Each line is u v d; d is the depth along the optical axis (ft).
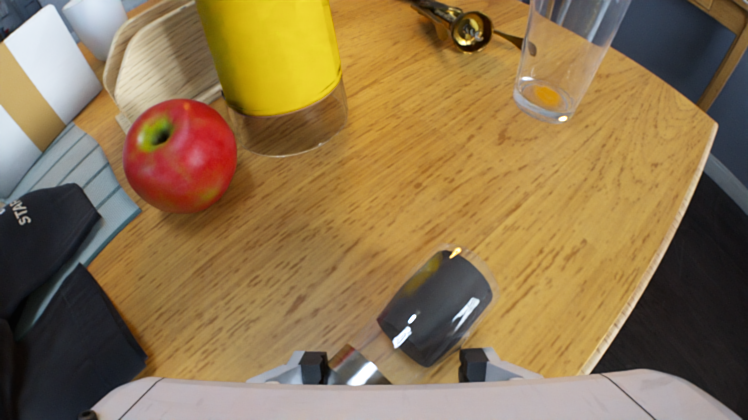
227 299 0.626
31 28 0.651
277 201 0.707
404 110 0.797
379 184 0.704
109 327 0.556
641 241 0.609
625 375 0.317
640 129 0.746
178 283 0.649
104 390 0.496
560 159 0.707
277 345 0.584
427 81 0.844
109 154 0.847
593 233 0.624
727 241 3.167
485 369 0.456
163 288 0.647
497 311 0.577
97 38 0.994
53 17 0.698
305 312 0.604
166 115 0.548
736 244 3.138
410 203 0.679
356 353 0.456
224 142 0.597
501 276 0.602
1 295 0.577
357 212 0.680
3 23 9.244
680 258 3.139
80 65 0.889
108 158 0.840
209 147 0.568
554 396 0.303
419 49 0.918
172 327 0.612
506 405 0.300
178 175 0.555
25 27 0.630
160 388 0.359
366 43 0.949
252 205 0.709
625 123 0.755
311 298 0.614
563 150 0.718
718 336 2.729
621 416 0.256
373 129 0.775
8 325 0.570
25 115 0.788
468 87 0.826
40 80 0.780
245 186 0.733
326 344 0.578
